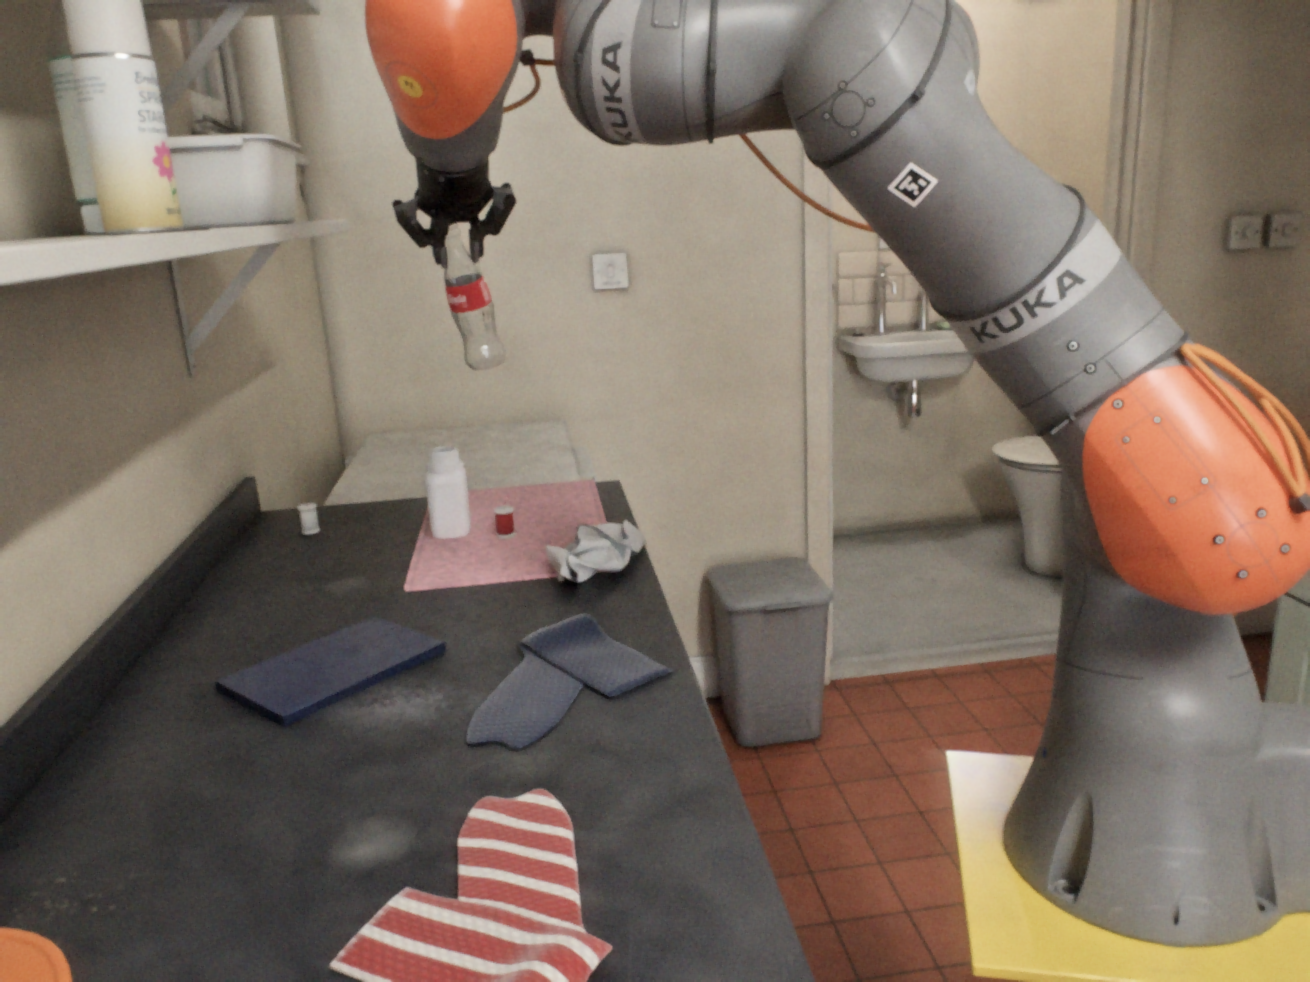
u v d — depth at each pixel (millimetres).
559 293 2441
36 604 924
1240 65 2520
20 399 928
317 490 2149
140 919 689
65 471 1005
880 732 2567
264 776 858
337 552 1420
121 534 1126
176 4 1274
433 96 864
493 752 877
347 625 1165
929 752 2464
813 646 2459
